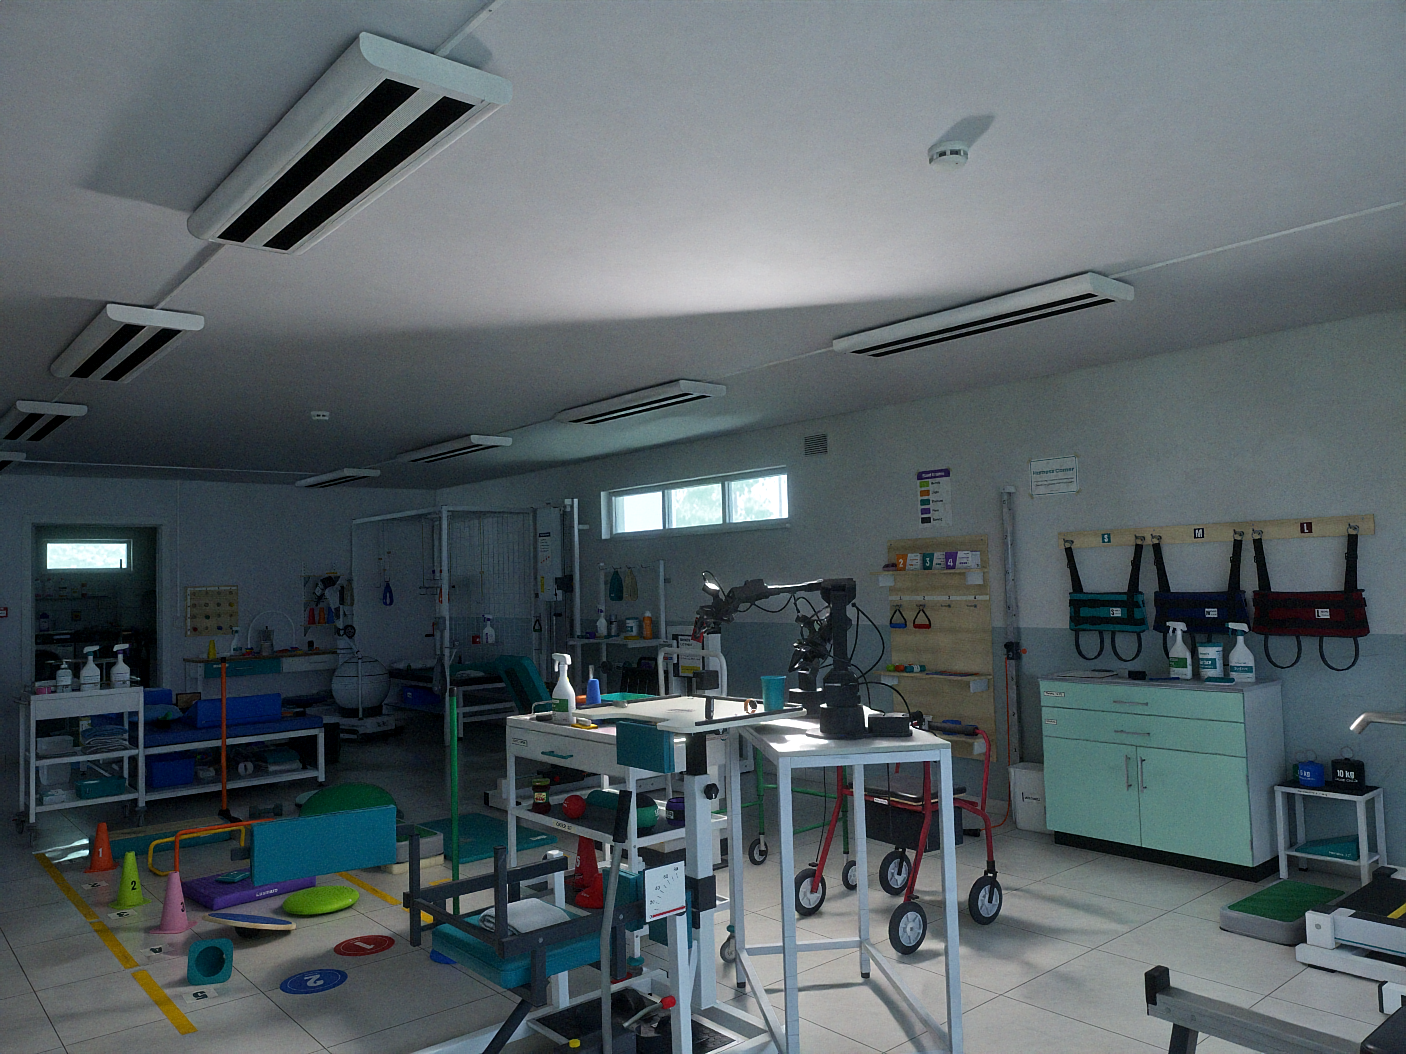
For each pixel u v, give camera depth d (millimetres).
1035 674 5782
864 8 1976
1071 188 2942
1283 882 4264
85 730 6249
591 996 3247
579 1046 2455
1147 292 4084
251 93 2242
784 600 7305
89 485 9346
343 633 9562
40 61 2083
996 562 5984
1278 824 4554
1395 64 2261
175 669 9716
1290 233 3368
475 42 2058
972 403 6122
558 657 3998
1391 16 2060
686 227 3175
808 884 4265
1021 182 2886
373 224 3070
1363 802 4303
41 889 4972
